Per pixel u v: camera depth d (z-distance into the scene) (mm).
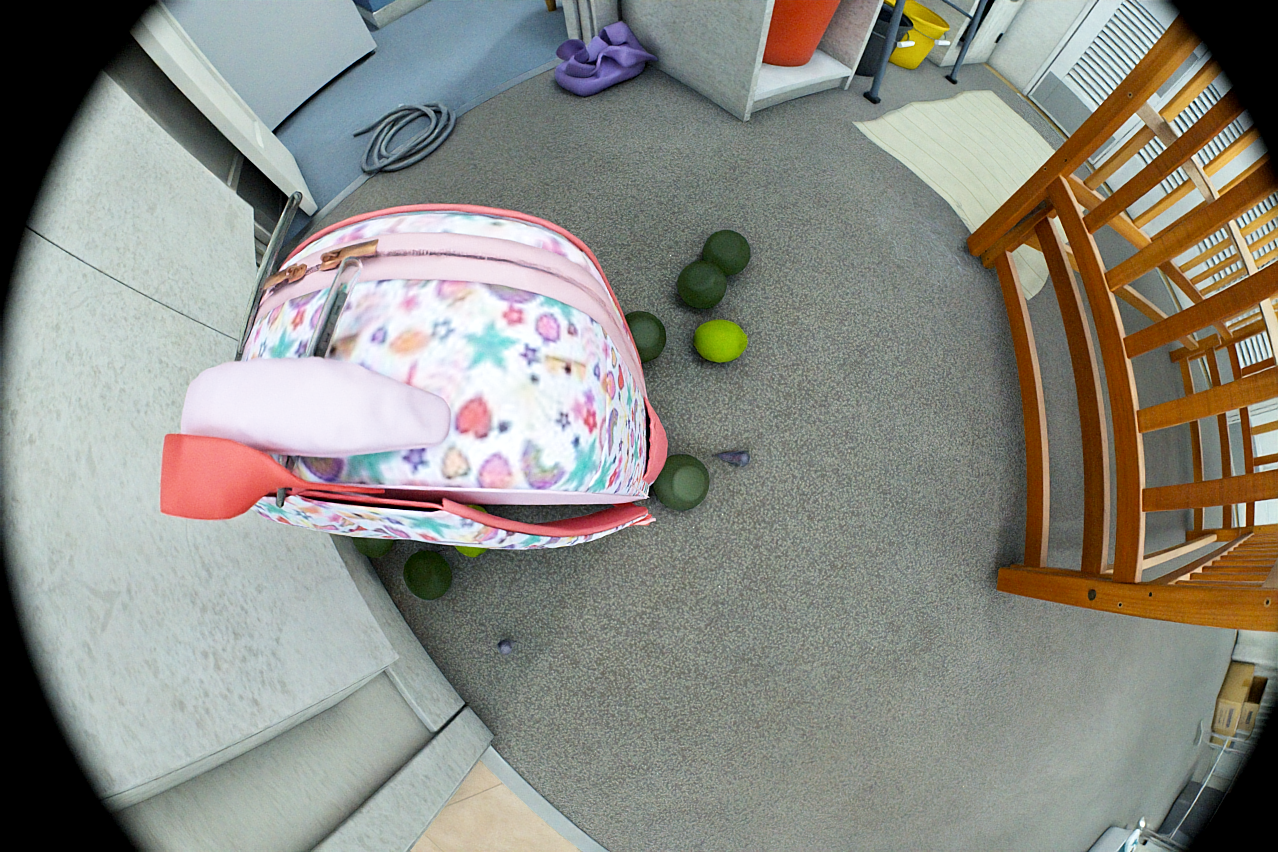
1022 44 594
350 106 708
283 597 216
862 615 501
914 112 679
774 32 513
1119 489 271
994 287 593
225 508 74
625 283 580
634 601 507
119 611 62
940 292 586
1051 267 416
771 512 526
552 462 167
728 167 622
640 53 584
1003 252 531
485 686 482
